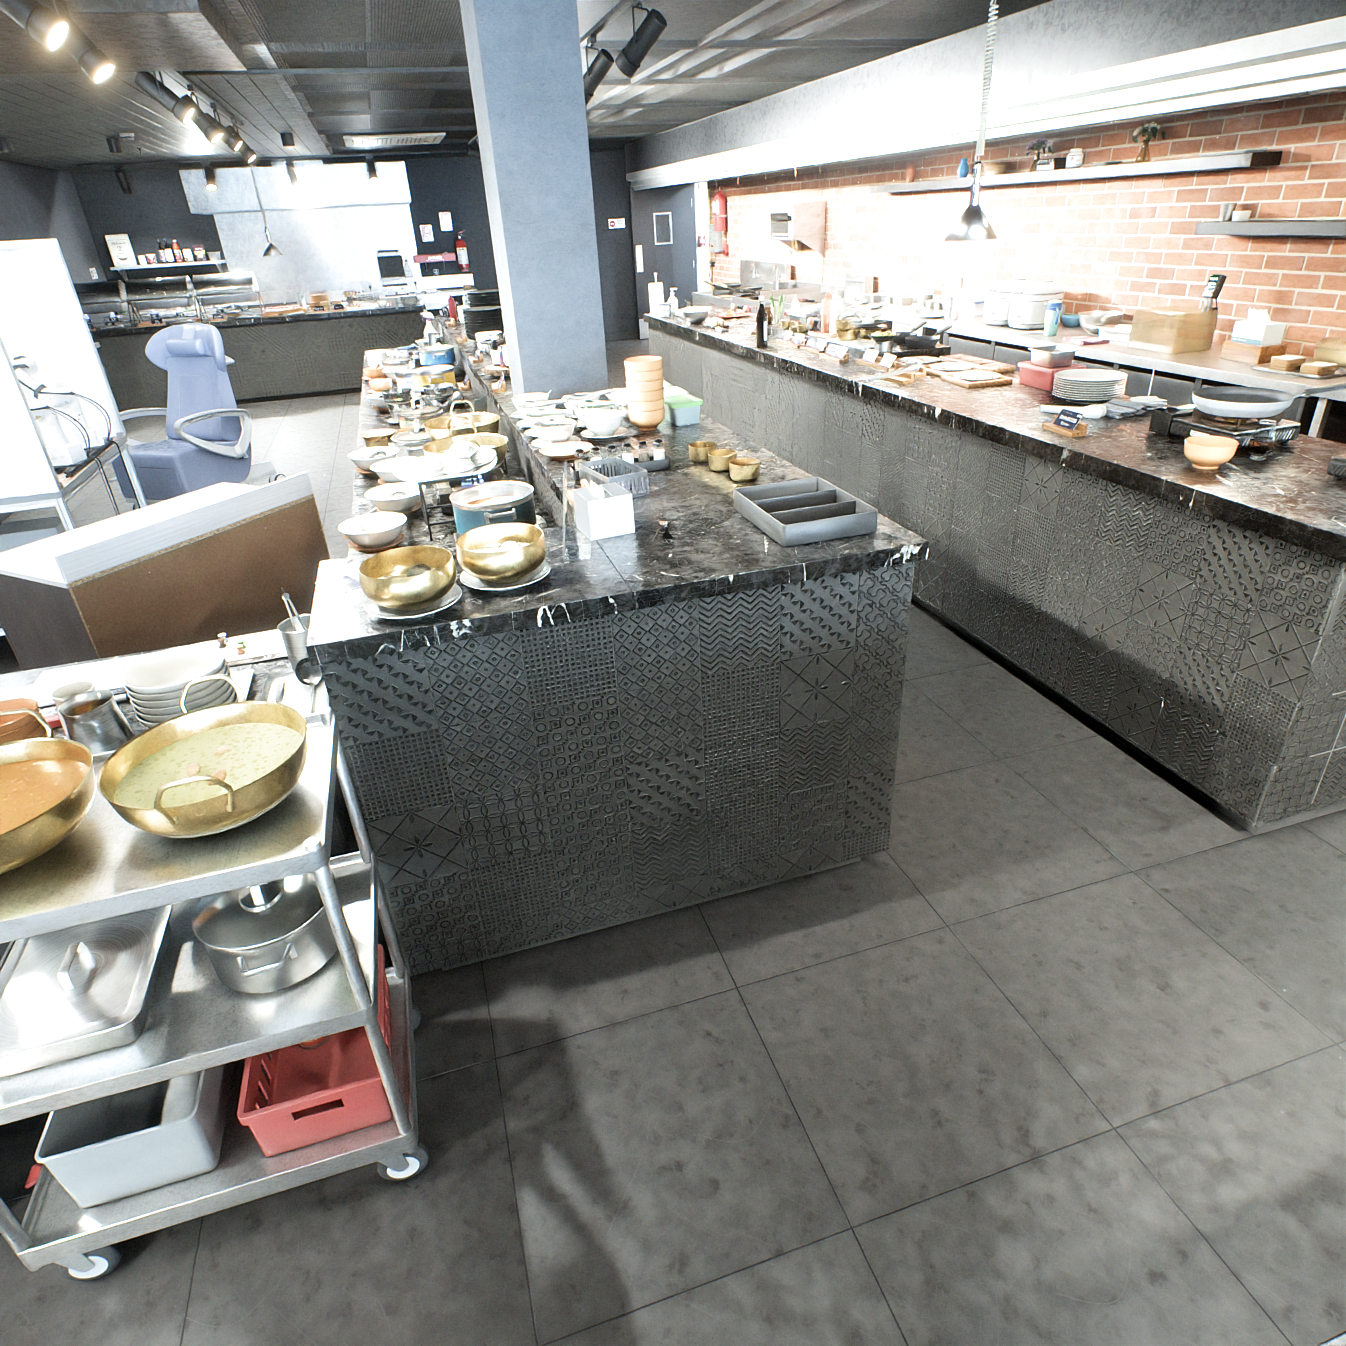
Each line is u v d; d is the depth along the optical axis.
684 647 1.929
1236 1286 1.486
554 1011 2.074
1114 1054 1.895
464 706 1.829
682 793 2.116
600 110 7.220
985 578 3.418
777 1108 1.822
